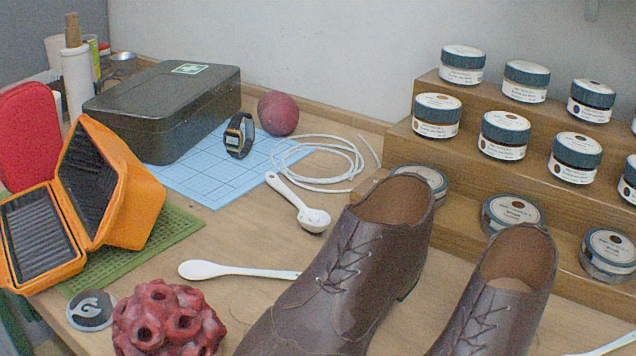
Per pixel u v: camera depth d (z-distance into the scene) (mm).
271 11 886
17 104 546
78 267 462
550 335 436
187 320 376
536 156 588
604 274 446
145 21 1111
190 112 720
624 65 573
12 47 976
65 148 597
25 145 572
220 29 978
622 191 495
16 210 556
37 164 600
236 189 651
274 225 589
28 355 1134
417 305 477
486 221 520
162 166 698
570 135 540
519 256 453
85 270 489
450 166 595
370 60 809
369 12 774
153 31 1107
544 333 439
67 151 596
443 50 640
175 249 538
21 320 1178
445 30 712
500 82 694
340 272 390
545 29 623
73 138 596
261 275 498
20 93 550
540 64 647
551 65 638
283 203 633
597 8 556
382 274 411
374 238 399
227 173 688
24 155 574
